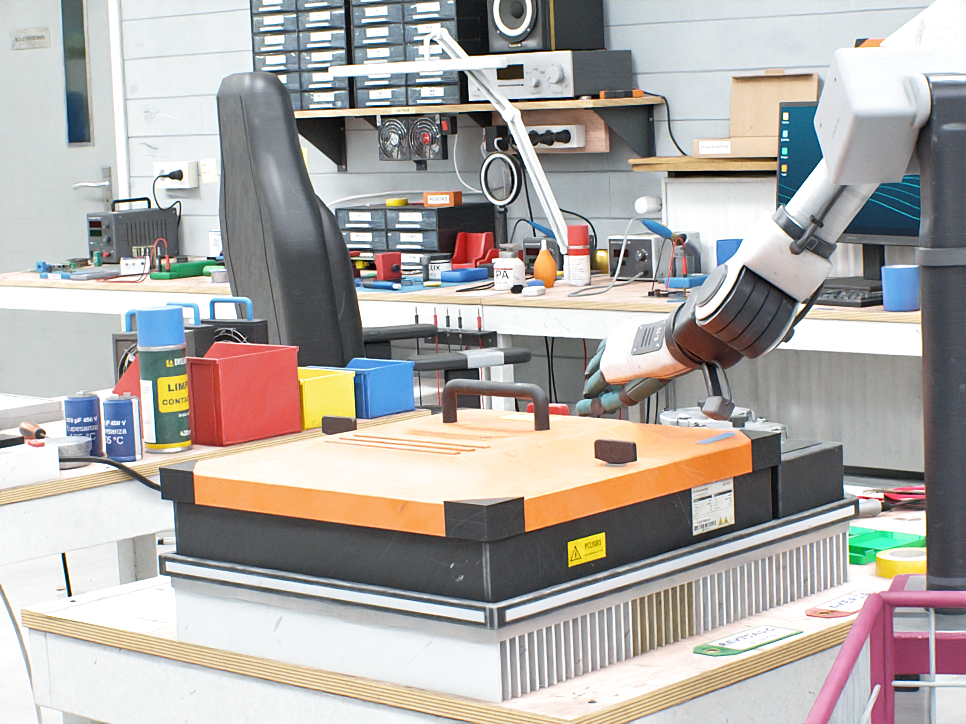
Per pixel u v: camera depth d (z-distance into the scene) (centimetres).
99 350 780.9
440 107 618.7
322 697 194.0
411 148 629.5
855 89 172.9
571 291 556.5
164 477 203.3
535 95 597.6
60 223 787.5
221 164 505.3
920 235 174.9
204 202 734.7
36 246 798.4
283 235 468.8
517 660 181.8
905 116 172.5
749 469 204.3
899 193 518.4
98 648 214.6
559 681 186.3
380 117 636.0
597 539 189.5
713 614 201.8
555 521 184.5
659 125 607.4
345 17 642.4
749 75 579.0
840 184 178.5
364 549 188.5
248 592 198.3
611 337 218.8
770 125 577.6
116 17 751.7
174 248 740.3
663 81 604.7
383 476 194.3
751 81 581.8
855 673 158.9
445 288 580.7
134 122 754.0
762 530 204.8
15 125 798.7
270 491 194.4
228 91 491.1
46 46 781.2
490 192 612.1
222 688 202.8
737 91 584.6
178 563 203.0
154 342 314.4
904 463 554.0
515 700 181.1
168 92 740.5
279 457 207.0
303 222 469.3
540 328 541.3
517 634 181.5
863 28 560.9
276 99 475.8
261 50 665.5
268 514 195.8
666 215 593.9
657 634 196.2
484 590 180.2
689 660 191.1
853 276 548.1
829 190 197.9
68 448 305.4
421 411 347.0
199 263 658.0
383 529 186.8
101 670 214.7
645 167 584.7
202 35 726.1
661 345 212.4
